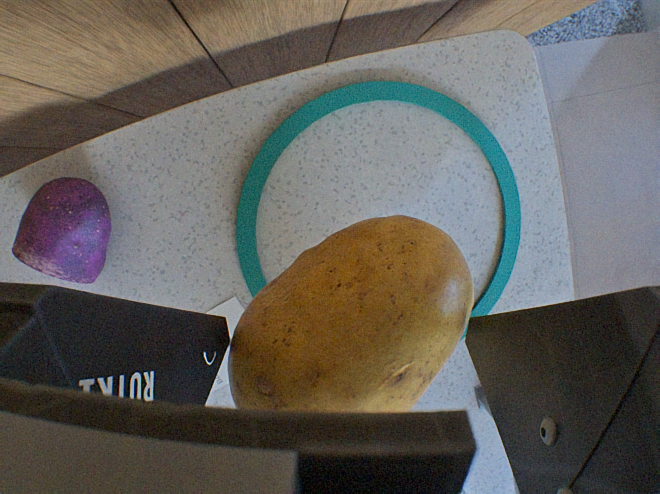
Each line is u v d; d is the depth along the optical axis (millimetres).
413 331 119
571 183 1102
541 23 396
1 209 243
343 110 259
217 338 127
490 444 329
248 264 267
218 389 288
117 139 245
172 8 166
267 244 271
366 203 273
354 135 263
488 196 282
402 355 117
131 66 219
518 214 282
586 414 60
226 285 273
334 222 273
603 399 55
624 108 1075
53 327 50
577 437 62
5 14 112
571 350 67
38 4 116
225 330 136
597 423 56
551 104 1047
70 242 212
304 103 255
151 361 81
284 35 258
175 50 220
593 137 1082
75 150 243
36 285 50
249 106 252
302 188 266
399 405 121
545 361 77
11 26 121
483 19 337
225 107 250
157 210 258
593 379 59
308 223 271
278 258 274
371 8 247
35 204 205
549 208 290
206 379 115
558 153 1078
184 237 263
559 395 70
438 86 262
